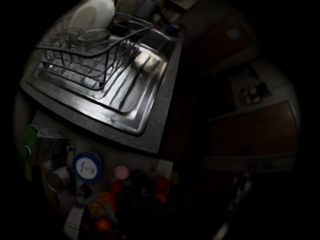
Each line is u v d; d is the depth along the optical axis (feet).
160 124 0.776
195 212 4.417
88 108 0.498
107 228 0.441
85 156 0.568
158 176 1.117
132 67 0.759
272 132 1.646
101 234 0.416
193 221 4.145
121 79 0.682
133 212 0.192
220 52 3.938
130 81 0.723
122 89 0.674
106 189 0.829
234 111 4.256
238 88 4.164
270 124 1.827
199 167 5.167
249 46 1.939
